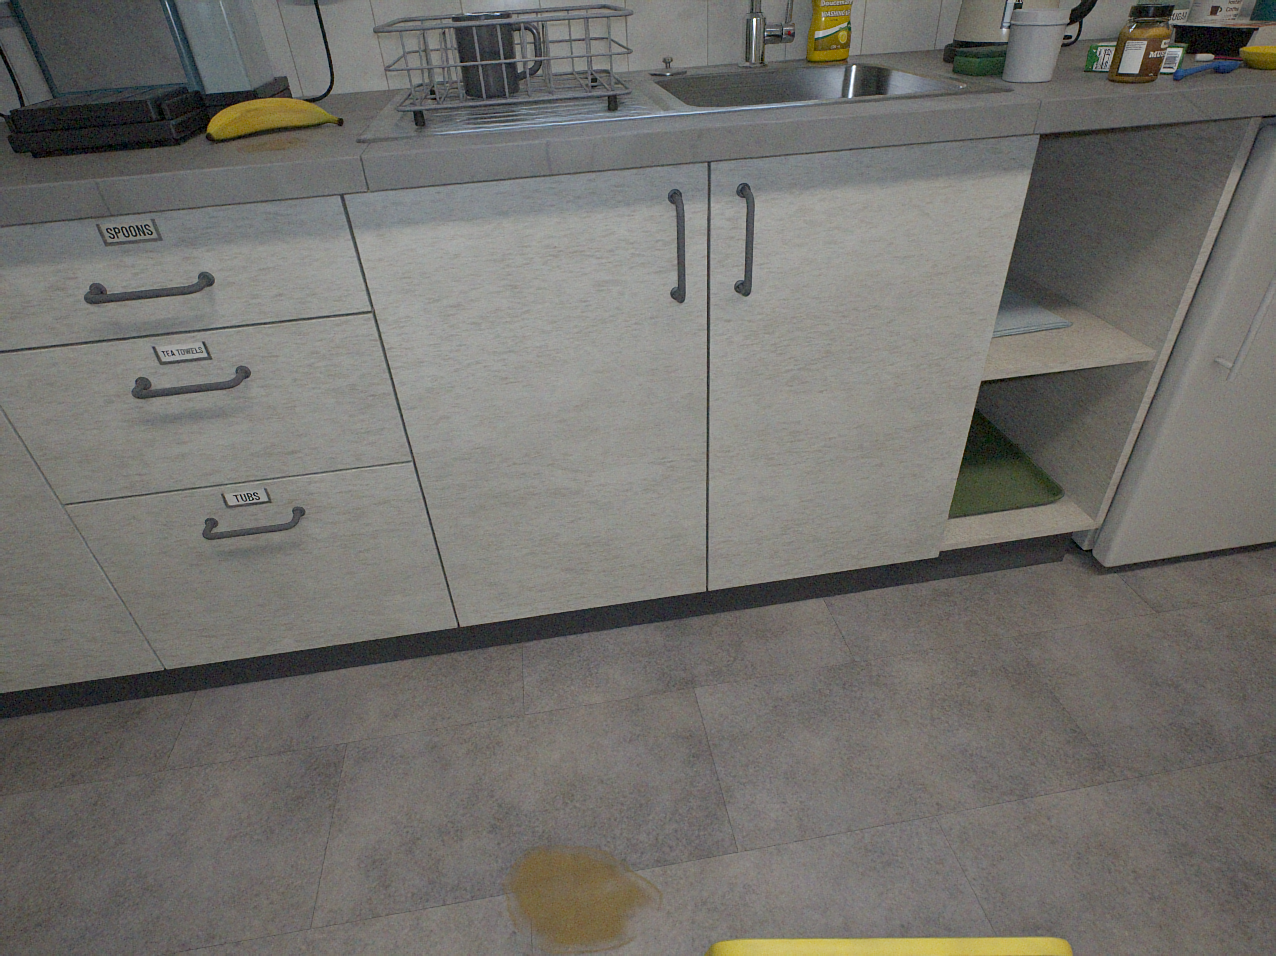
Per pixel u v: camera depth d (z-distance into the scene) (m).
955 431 1.216
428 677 1.364
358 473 1.087
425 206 0.892
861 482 1.247
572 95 0.969
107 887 1.067
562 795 1.155
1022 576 1.504
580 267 0.964
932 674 1.312
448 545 1.188
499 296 0.969
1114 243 1.283
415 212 0.894
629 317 1.014
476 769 1.201
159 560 1.119
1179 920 0.960
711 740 1.224
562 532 1.209
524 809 1.139
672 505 1.212
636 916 1.001
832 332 1.076
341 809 1.153
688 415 1.119
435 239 0.916
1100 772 1.139
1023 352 1.241
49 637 1.169
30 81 1.217
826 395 1.137
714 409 1.120
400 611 1.251
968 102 0.902
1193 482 1.348
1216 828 1.057
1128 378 1.292
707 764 1.187
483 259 0.939
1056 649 1.344
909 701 1.267
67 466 1.009
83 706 1.342
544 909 1.014
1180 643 1.340
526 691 1.327
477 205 0.900
